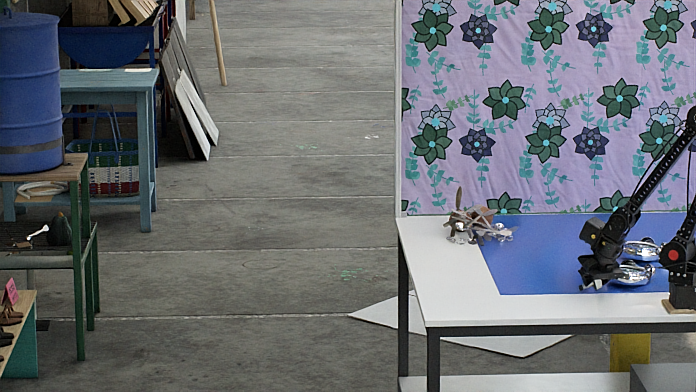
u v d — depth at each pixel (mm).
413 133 5967
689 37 5933
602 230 5053
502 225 5831
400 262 6022
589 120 5986
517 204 6038
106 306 7702
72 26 10148
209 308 7665
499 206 6042
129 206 9430
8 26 6692
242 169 10269
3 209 9381
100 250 8584
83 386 6717
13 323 6334
